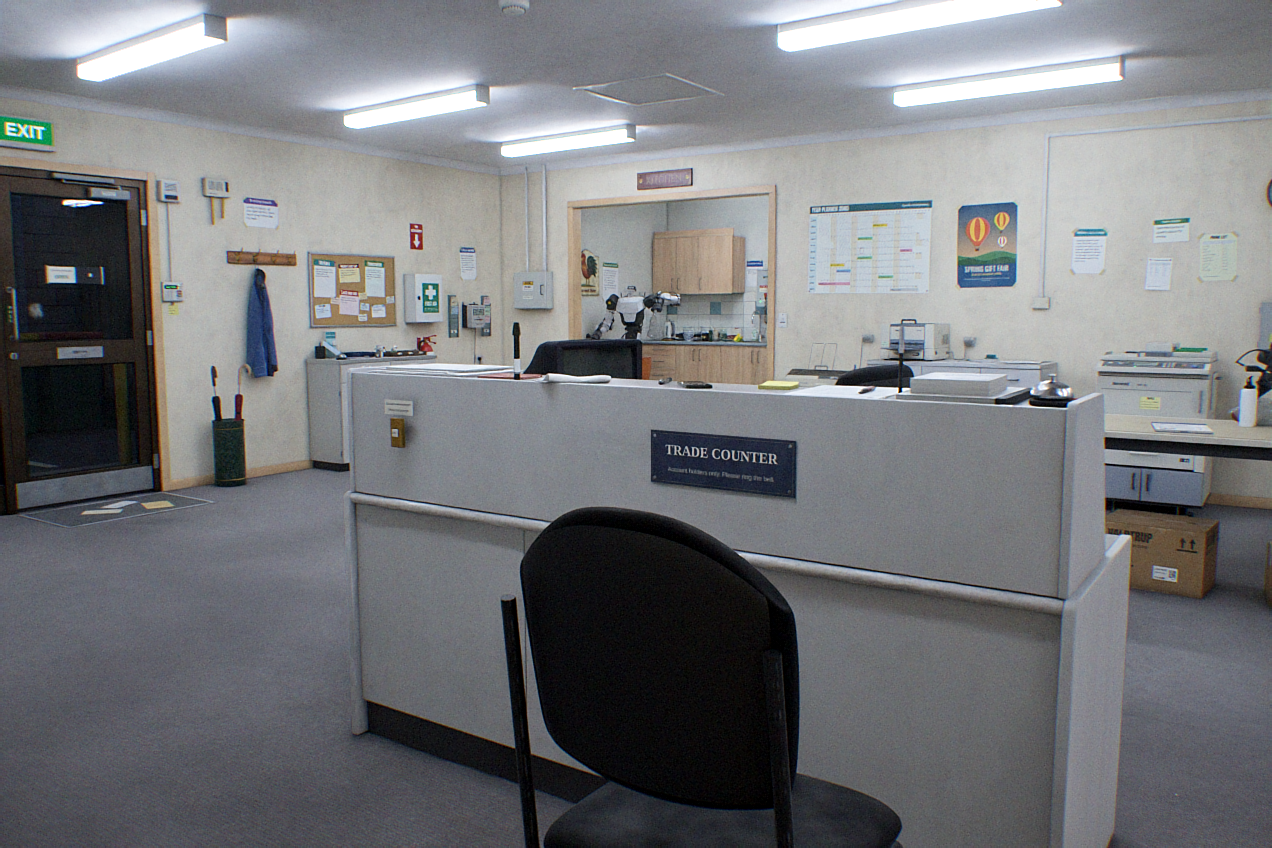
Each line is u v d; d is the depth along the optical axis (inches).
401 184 339.35
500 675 102.83
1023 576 71.87
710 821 58.52
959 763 76.04
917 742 77.82
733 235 444.89
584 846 56.90
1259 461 247.43
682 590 47.87
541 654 55.26
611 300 421.63
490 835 94.08
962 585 74.44
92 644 147.75
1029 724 72.77
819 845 55.95
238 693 129.03
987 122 276.93
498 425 99.50
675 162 335.57
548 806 99.66
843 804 61.18
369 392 109.95
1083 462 71.87
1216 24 185.52
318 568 192.12
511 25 188.21
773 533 83.11
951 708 76.02
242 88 239.95
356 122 264.63
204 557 200.54
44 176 243.79
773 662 45.42
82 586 179.05
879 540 77.88
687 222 471.17
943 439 74.30
